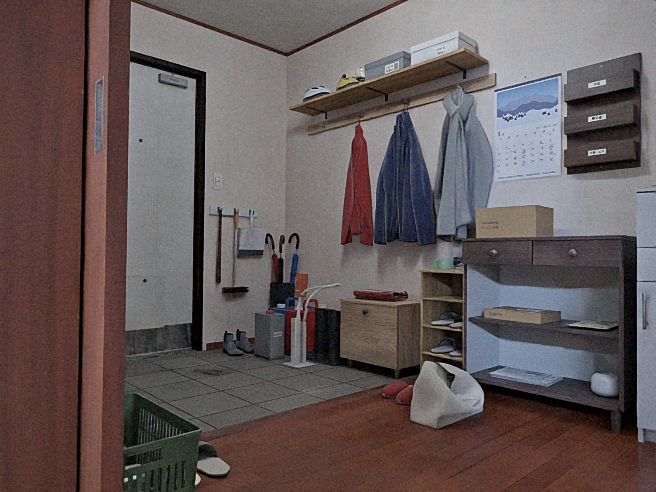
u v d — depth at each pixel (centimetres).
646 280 188.0
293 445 183.4
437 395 205.3
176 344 354.7
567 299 243.8
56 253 77.0
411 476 158.6
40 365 75.4
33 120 75.0
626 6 228.2
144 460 153.2
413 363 290.4
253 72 392.5
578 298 240.0
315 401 238.6
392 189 311.9
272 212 404.4
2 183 72.2
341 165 364.9
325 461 169.5
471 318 246.9
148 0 330.3
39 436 75.2
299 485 151.7
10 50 73.0
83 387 79.2
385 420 212.1
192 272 363.7
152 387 260.5
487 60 277.9
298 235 398.8
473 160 282.1
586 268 237.6
